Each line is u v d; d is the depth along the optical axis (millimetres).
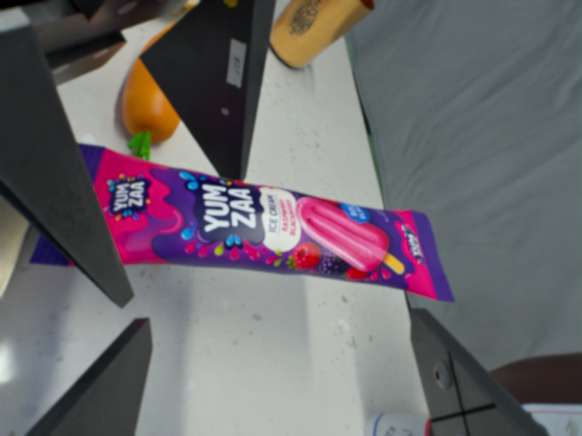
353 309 336
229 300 243
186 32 129
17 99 58
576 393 177
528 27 391
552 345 311
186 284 225
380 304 372
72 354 170
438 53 467
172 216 133
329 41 390
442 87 457
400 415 277
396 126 498
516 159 356
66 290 178
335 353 296
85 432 66
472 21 438
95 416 70
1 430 143
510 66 392
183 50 135
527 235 335
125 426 82
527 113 362
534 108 358
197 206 137
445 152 424
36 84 59
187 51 134
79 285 183
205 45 128
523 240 337
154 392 188
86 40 100
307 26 373
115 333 186
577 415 174
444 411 80
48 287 173
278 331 263
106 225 93
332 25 367
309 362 272
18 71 56
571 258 309
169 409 190
